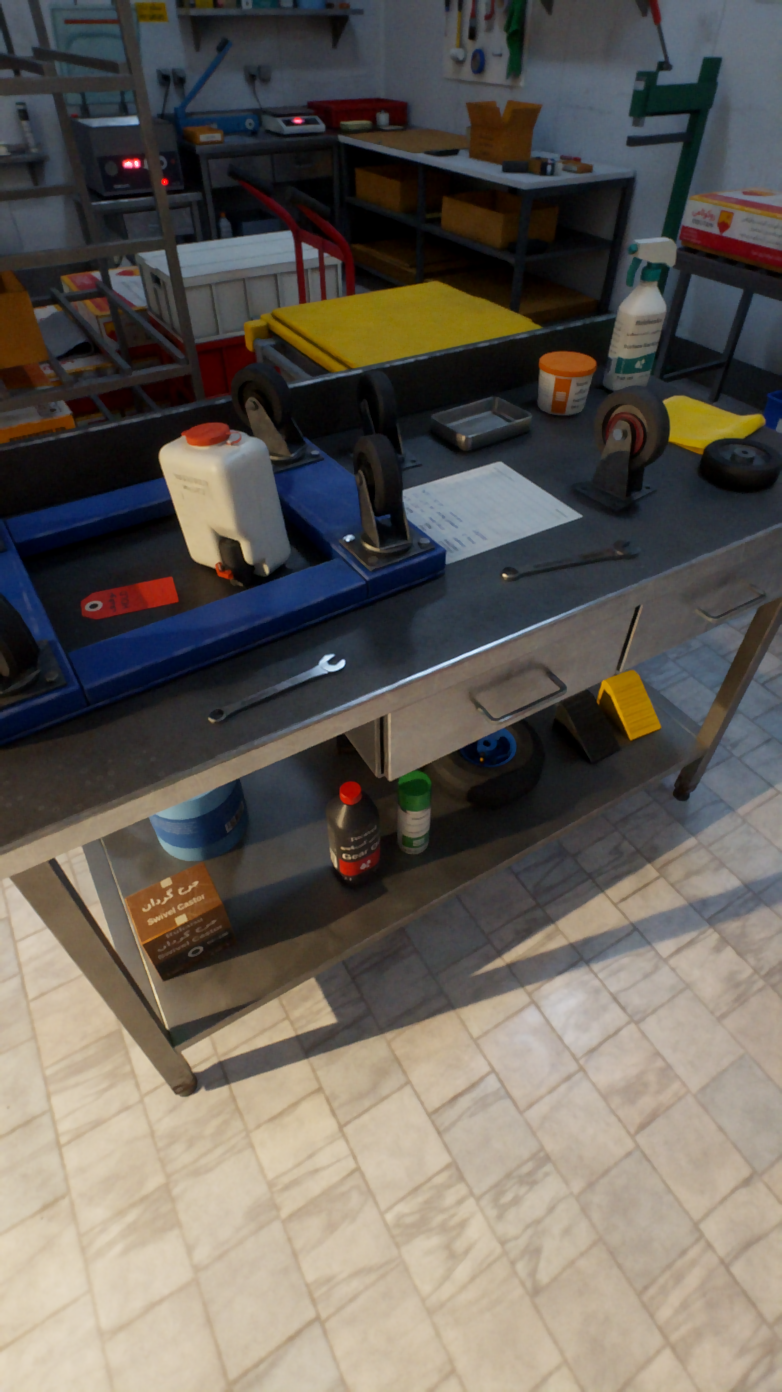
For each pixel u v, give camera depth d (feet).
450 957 4.885
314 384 3.874
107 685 2.464
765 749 6.266
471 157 12.710
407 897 4.423
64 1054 4.426
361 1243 3.754
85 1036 4.503
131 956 4.143
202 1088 4.289
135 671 2.495
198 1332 3.501
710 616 3.642
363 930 4.265
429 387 4.278
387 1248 3.740
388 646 2.759
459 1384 3.372
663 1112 4.204
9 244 14.986
